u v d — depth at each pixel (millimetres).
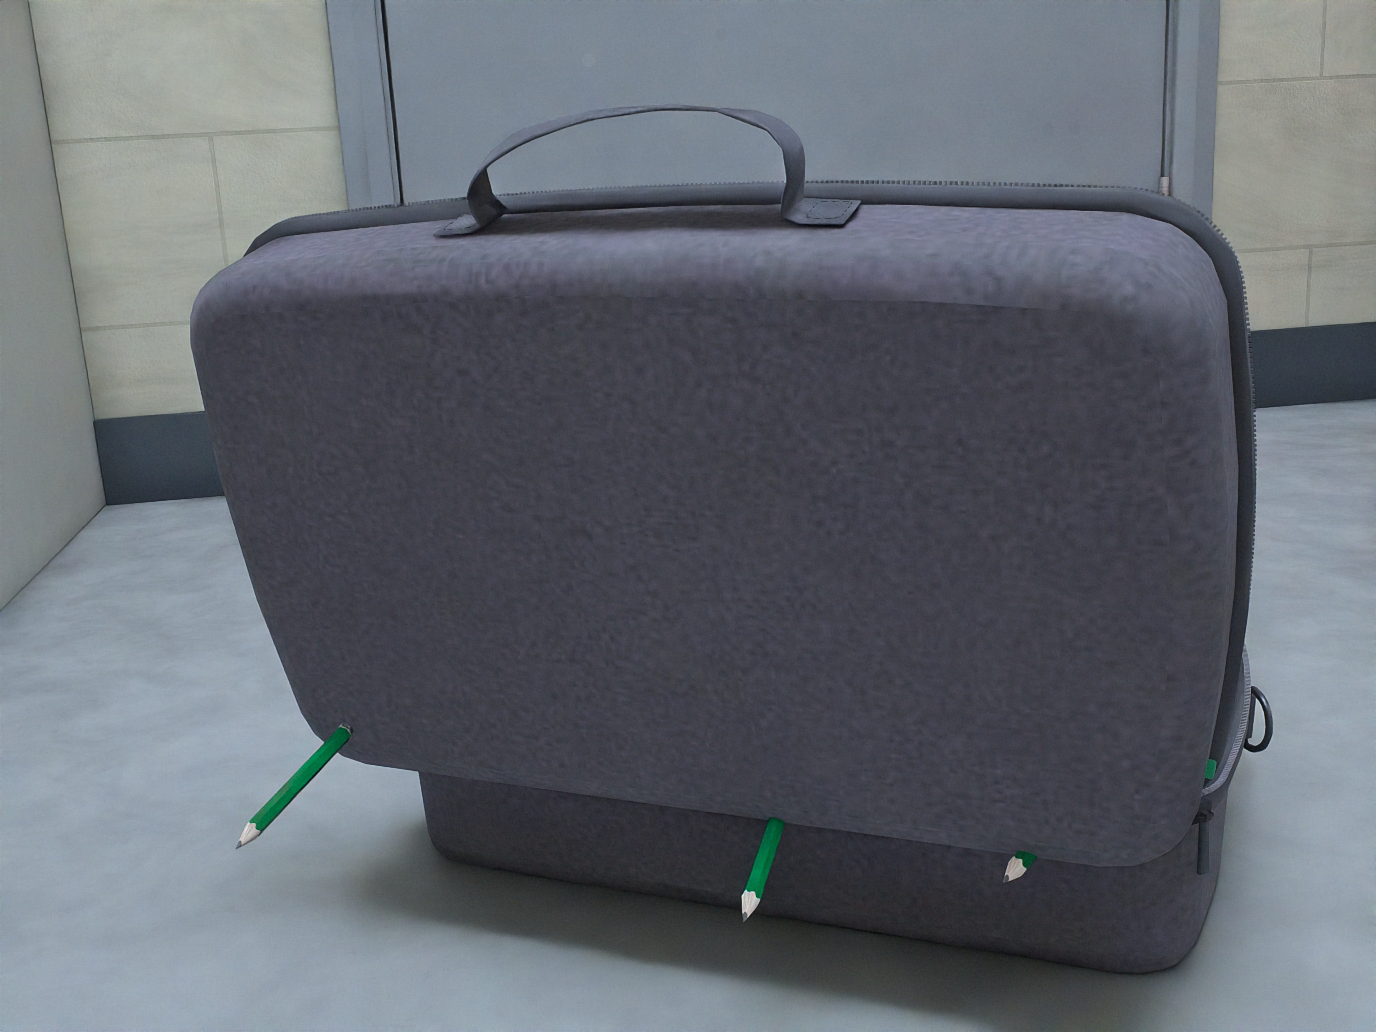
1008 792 535
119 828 822
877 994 626
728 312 488
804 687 548
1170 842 525
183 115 1533
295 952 684
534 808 719
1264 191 1744
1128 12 1668
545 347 521
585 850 715
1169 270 443
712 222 508
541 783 627
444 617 600
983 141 1678
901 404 480
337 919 712
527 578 574
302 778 620
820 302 474
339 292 545
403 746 645
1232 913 675
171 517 1544
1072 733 514
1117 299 440
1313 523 1297
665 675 570
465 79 1571
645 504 536
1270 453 1568
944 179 1681
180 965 678
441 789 740
